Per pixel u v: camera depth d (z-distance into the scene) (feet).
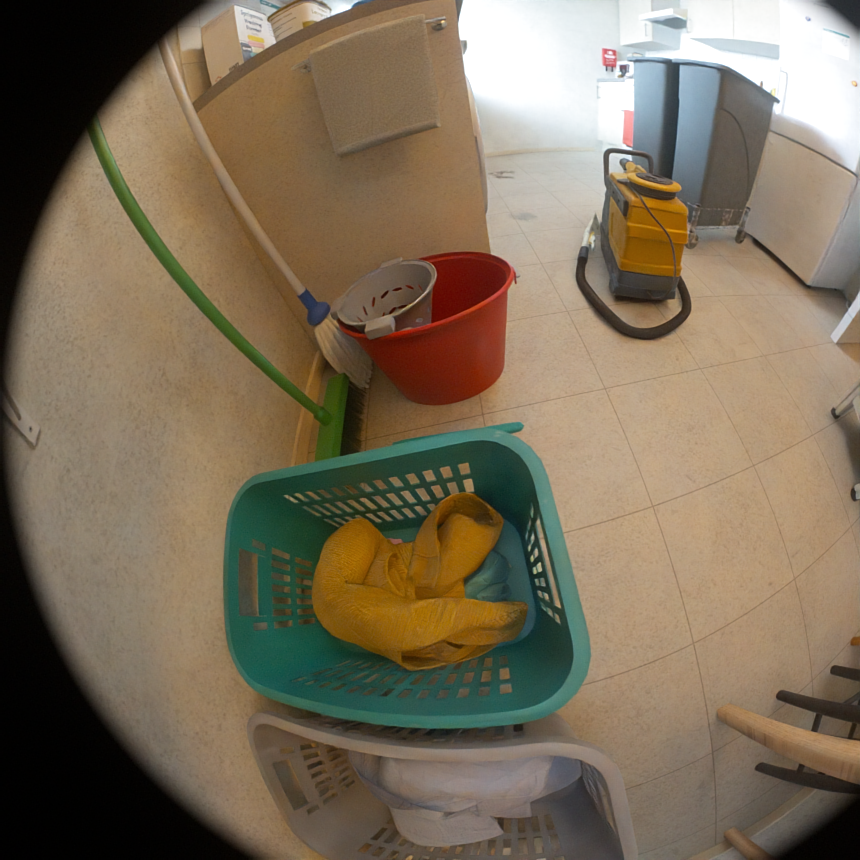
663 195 1.955
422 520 1.807
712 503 1.753
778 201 2.819
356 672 1.051
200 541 0.906
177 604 0.579
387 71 0.812
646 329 2.502
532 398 2.326
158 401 0.786
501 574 1.524
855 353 2.375
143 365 0.675
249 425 1.568
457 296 2.300
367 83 0.843
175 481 0.840
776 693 0.878
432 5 0.520
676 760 0.802
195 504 0.950
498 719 0.659
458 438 1.249
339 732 0.599
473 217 2.026
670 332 2.623
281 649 0.980
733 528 1.634
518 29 3.766
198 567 0.825
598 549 1.699
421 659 1.294
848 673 0.564
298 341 2.339
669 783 0.686
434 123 1.159
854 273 2.736
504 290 1.692
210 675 0.529
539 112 6.603
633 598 1.509
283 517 1.417
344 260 2.026
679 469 1.916
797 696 0.694
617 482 1.918
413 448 1.239
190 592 0.699
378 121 1.085
